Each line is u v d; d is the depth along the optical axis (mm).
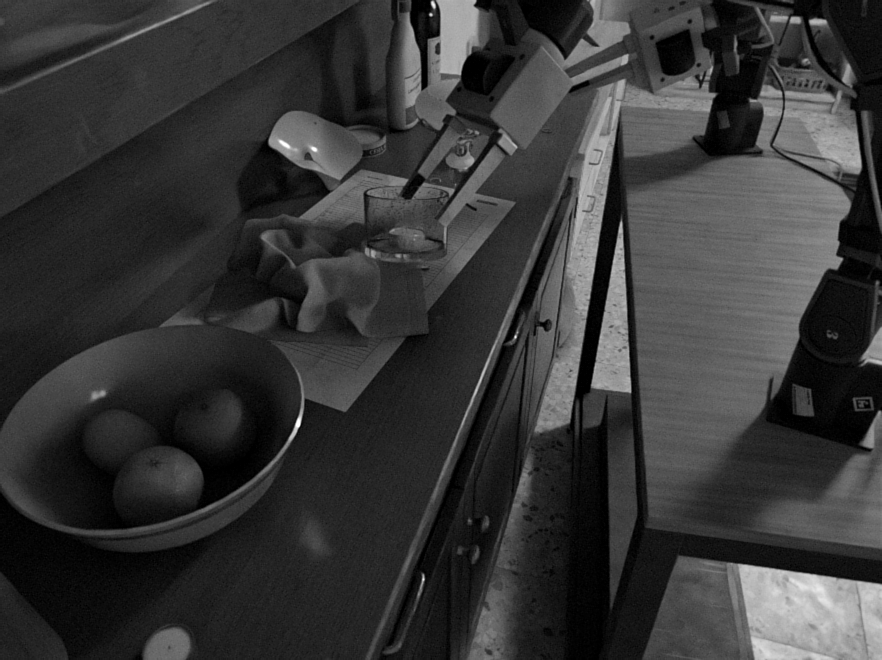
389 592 608
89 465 680
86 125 349
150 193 917
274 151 1198
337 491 694
